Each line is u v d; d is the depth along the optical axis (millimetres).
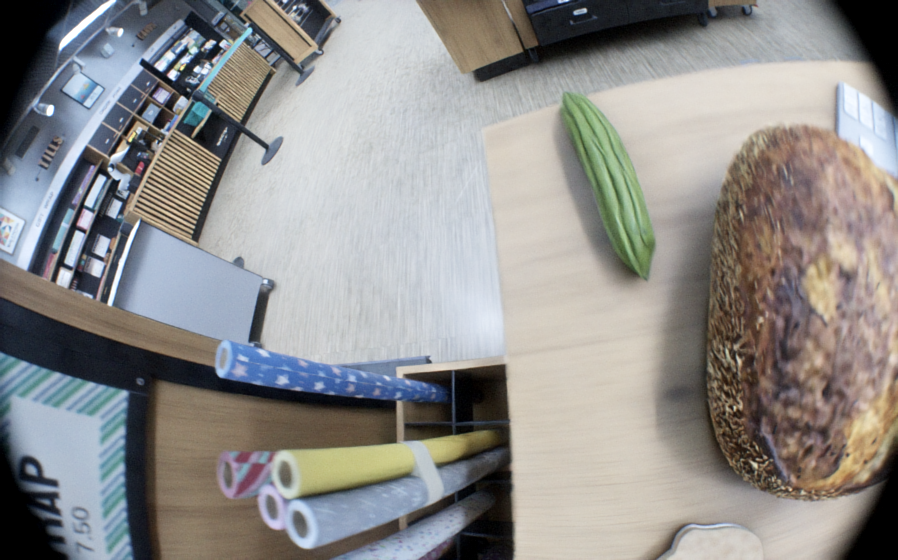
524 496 185
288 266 1737
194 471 280
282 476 202
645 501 149
